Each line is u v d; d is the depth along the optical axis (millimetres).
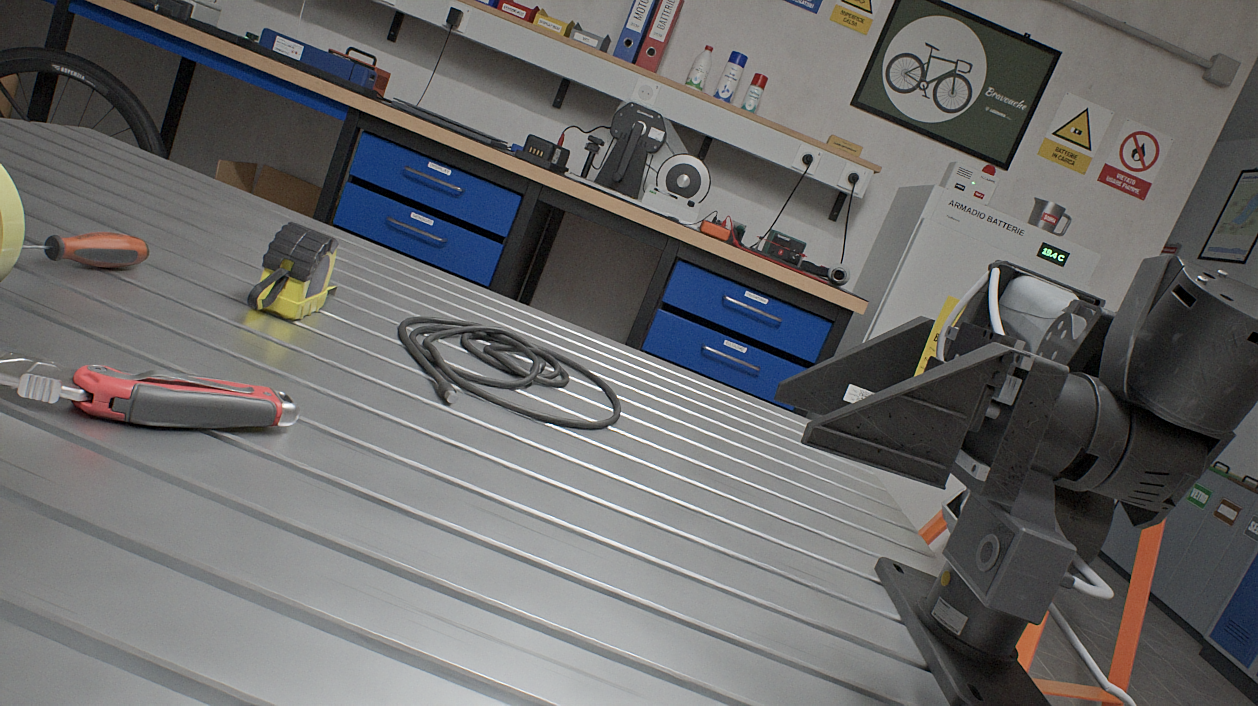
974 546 427
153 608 278
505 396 663
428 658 314
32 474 321
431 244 2378
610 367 915
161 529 322
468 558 396
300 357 565
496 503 467
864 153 2947
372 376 586
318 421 478
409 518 411
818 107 2929
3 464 319
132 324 503
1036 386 362
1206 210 5288
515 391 694
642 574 454
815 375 460
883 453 372
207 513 345
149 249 662
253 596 313
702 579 481
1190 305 381
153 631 268
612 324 3108
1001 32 2836
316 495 396
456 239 2371
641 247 3052
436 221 2366
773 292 2324
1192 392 364
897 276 2537
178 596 289
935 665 474
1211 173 5384
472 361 722
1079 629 3107
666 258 2321
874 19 2866
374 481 434
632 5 2662
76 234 631
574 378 805
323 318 671
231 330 562
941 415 369
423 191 2353
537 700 315
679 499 592
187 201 875
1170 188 2903
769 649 428
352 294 778
